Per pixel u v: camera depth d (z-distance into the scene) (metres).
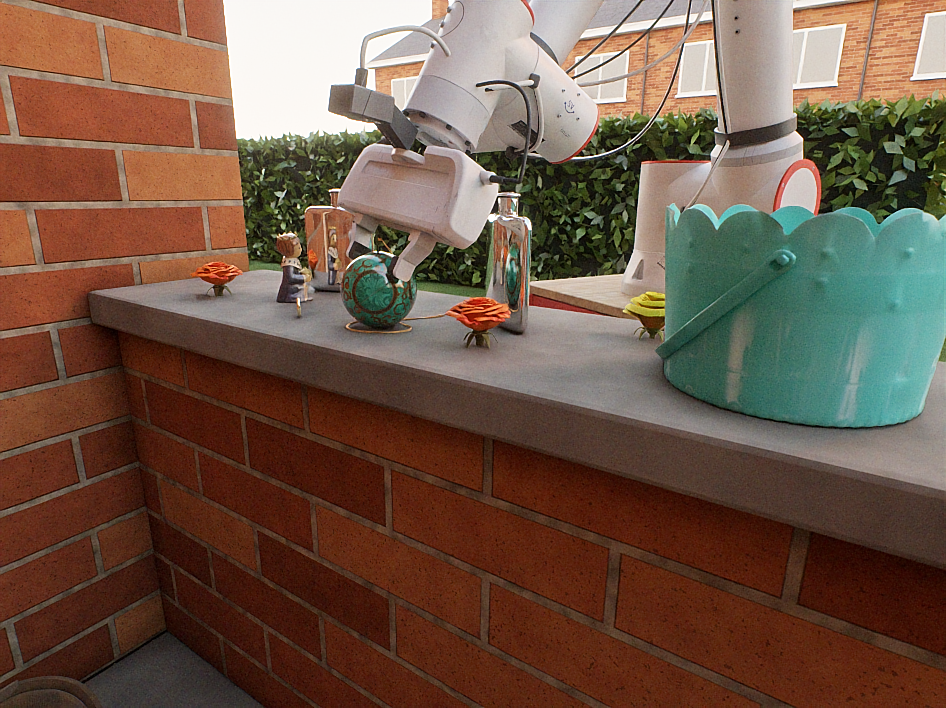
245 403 0.651
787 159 0.745
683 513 0.384
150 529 0.876
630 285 0.944
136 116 0.771
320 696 0.702
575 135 0.606
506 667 0.510
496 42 0.522
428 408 0.452
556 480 0.435
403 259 0.522
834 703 0.355
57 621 0.793
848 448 0.316
